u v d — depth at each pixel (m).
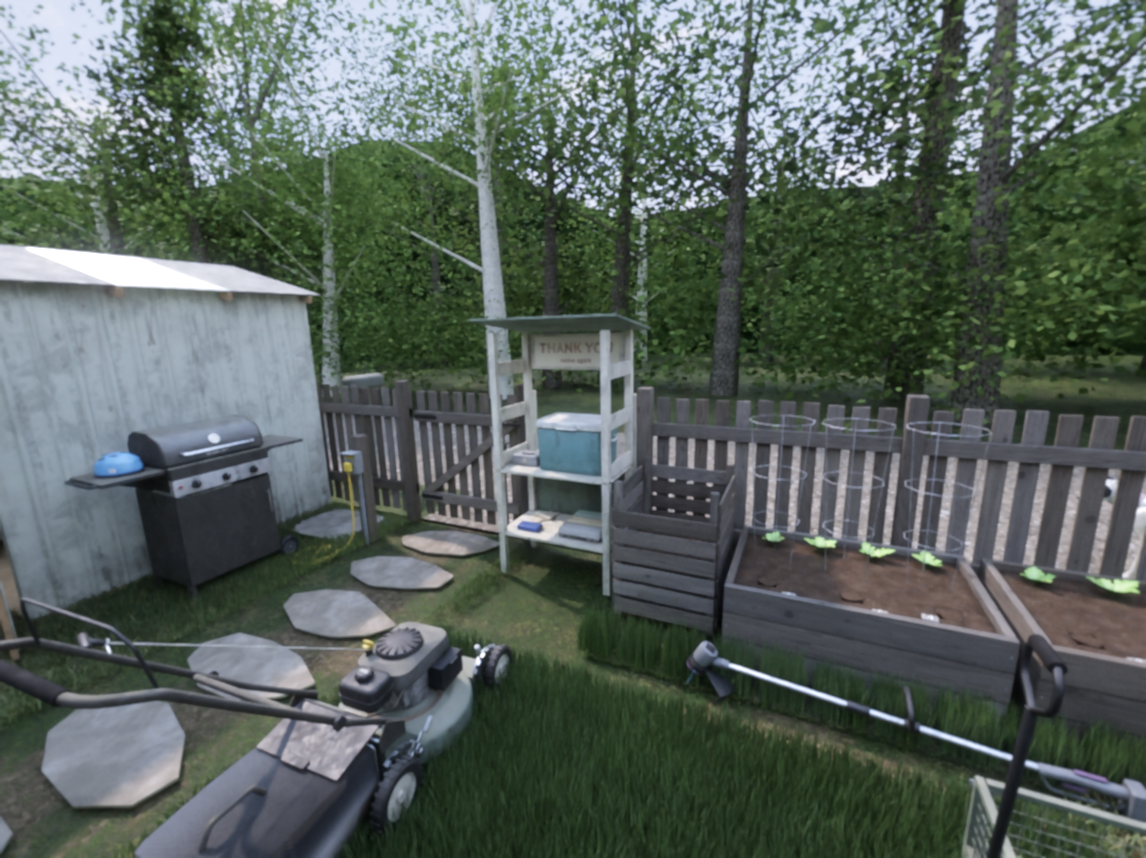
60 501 3.025
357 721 1.511
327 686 2.396
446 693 2.064
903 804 1.666
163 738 2.070
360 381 5.142
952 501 2.662
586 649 2.617
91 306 3.096
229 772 1.561
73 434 3.059
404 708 1.974
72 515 3.079
